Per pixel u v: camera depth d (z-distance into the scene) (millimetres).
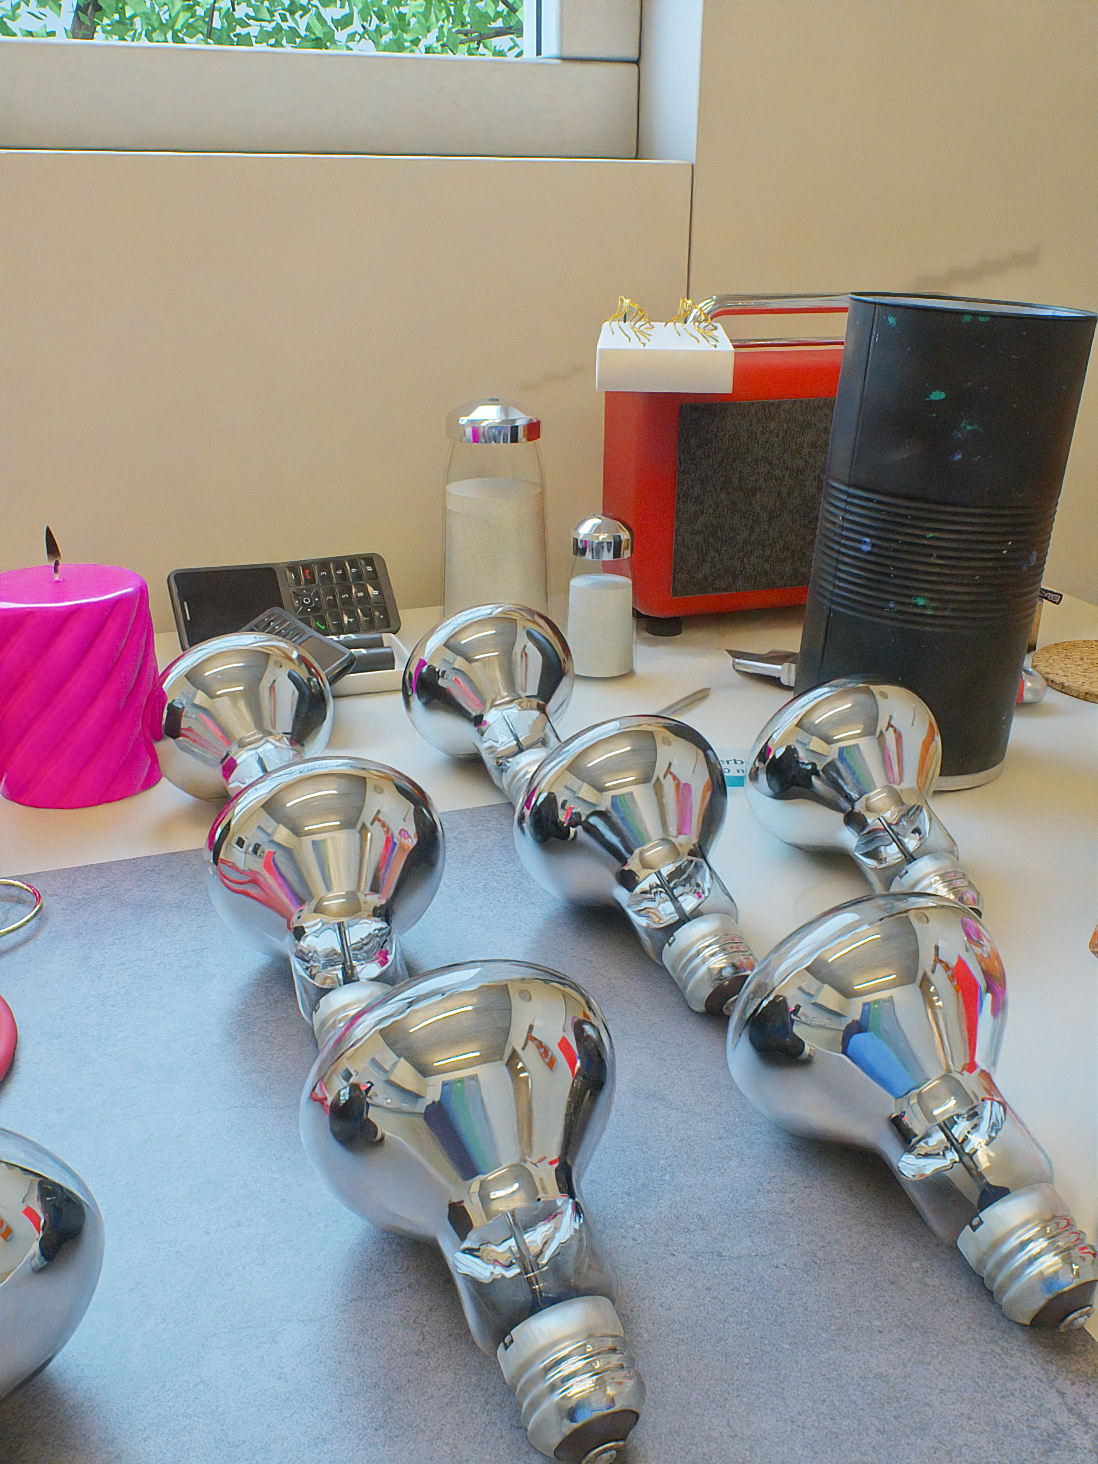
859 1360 299
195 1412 285
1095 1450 278
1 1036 396
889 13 825
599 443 863
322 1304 312
